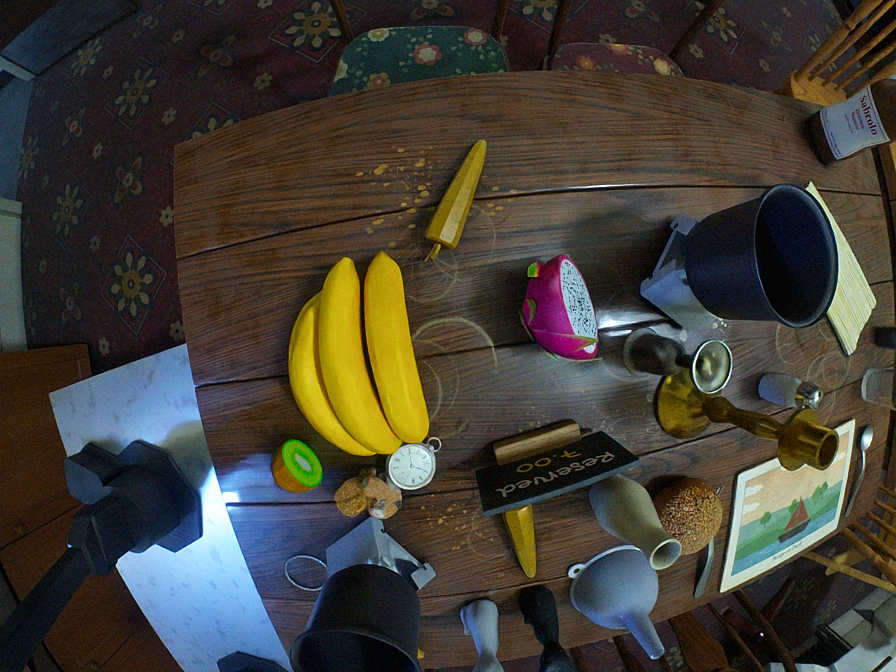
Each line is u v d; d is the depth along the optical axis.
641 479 0.341
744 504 0.338
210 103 1.027
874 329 0.327
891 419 0.393
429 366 0.334
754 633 1.073
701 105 0.313
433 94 0.317
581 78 0.314
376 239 0.327
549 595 0.333
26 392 0.713
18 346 1.040
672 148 0.318
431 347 0.333
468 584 0.350
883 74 0.416
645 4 0.984
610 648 1.156
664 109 0.315
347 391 0.243
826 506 0.340
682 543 0.286
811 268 0.198
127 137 1.033
